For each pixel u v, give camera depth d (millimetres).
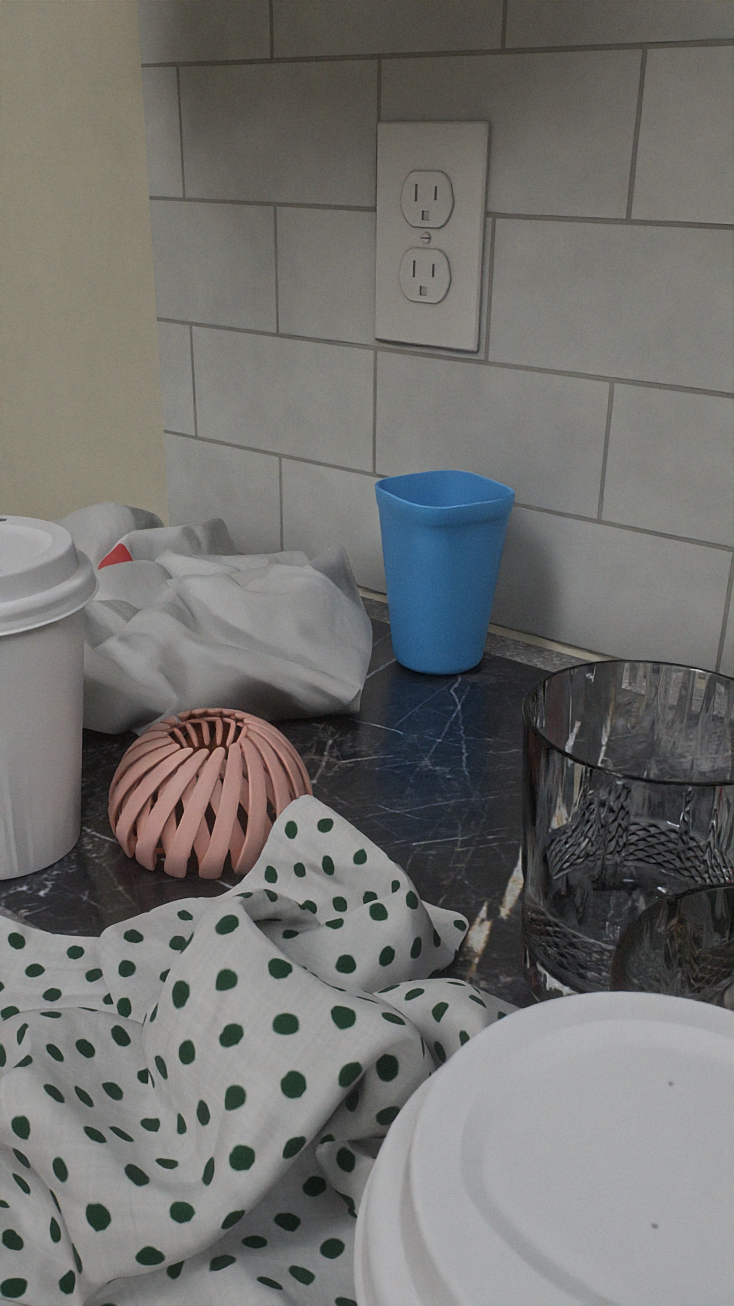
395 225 630
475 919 426
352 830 406
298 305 693
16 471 921
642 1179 168
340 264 665
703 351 554
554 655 654
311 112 644
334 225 659
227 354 741
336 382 694
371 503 708
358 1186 300
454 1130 174
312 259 676
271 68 650
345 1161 302
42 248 818
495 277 608
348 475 712
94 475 864
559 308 591
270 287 702
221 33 663
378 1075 298
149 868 450
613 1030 194
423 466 675
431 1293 155
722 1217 162
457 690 606
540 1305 148
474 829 482
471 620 606
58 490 896
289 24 634
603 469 606
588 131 553
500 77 571
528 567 654
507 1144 174
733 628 590
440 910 427
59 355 844
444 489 634
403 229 628
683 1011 197
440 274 621
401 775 523
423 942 375
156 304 765
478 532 583
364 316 666
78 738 448
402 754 541
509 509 589
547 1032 193
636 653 629
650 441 585
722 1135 176
